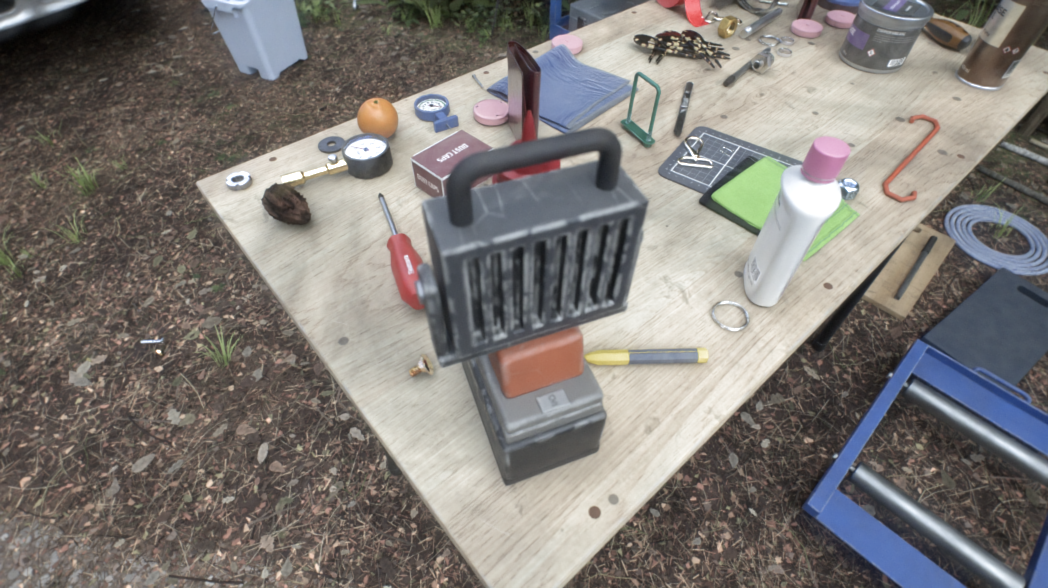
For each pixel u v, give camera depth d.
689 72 0.827
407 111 0.746
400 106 0.755
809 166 0.429
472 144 0.629
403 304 0.522
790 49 0.881
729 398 0.459
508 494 0.404
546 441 0.372
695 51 0.850
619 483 0.410
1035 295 1.574
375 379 0.467
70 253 1.684
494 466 0.418
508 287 0.286
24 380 1.387
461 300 0.279
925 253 1.680
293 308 0.518
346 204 0.617
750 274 0.521
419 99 0.741
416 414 0.446
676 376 0.473
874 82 0.814
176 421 1.319
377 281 0.541
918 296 1.588
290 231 0.587
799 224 0.443
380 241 0.579
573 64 0.823
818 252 0.575
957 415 1.233
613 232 0.285
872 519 1.108
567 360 0.357
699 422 0.444
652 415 0.448
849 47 0.838
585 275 0.304
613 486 0.409
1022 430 1.241
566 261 0.289
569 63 0.822
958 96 0.790
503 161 0.243
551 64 0.809
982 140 0.717
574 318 0.332
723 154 0.685
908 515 1.092
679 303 0.527
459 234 0.259
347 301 0.524
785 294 0.536
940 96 0.790
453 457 0.422
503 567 0.371
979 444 1.225
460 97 0.772
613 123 0.733
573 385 0.367
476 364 0.406
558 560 0.375
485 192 0.280
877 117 0.750
